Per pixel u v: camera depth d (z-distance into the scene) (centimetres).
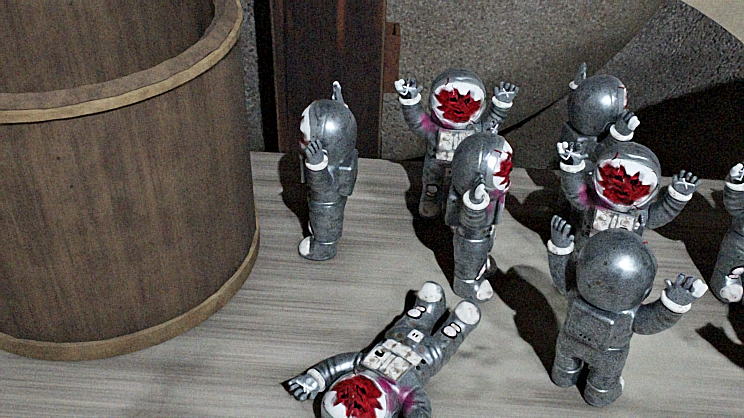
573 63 140.1
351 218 70.3
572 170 57.1
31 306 53.4
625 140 61.0
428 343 53.7
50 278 51.8
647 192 55.1
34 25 63.6
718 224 71.0
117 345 56.1
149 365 56.4
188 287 57.0
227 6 54.4
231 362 56.8
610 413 54.1
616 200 56.0
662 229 70.2
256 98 144.5
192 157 51.8
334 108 58.5
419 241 68.0
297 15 111.6
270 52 138.7
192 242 55.2
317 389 52.0
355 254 66.4
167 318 57.2
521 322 60.7
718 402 55.1
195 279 57.2
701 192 74.8
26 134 44.9
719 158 128.5
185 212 53.3
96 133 46.2
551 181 75.6
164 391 54.6
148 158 49.1
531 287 63.7
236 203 58.9
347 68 116.8
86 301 53.3
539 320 60.8
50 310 53.4
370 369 51.3
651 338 59.6
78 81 67.8
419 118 65.1
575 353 52.2
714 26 141.4
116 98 45.3
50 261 50.9
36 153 45.8
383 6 110.9
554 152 158.3
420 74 141.4
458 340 55.2
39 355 56.1
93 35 65.7
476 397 54.8
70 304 53.3
